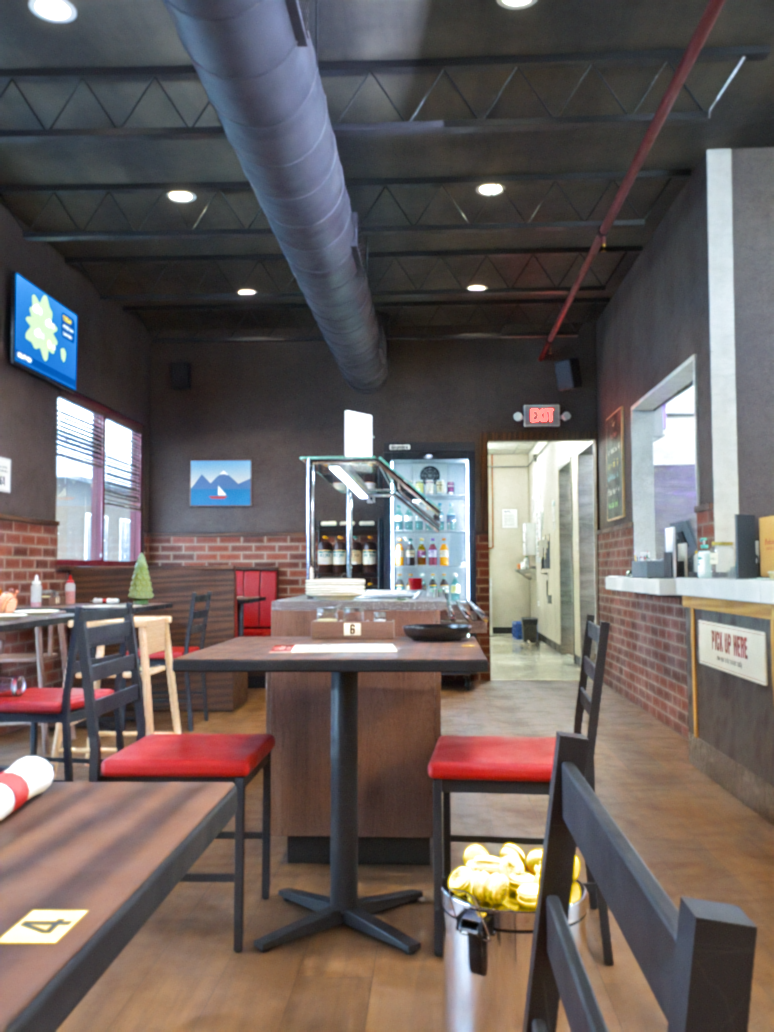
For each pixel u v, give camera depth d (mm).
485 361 8342
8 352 5697
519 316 8100
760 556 4739
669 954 393
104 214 5785
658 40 3925
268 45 2708
